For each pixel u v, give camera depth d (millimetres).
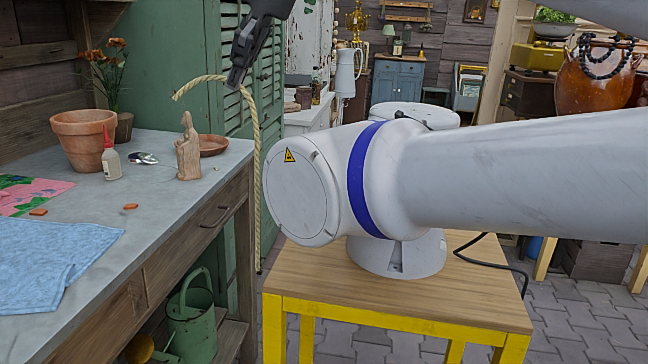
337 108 4034
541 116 2395
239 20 1351
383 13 4804
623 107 1832
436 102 5050
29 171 933
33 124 1037
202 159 1065
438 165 419
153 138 1209
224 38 1280
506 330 629
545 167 342
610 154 308
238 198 1156
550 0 451
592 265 2113
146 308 734
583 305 1957
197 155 920
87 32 1143
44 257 618
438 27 4760
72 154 911
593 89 1780
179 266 841
